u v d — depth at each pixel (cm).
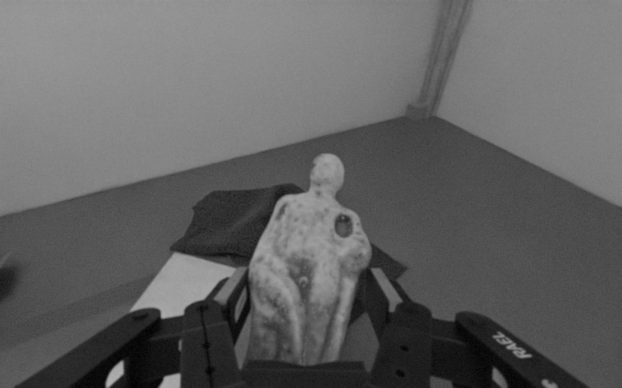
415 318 8.8
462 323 8.6
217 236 40.0
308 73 54.4
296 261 13.0
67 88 39.2
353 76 59.6
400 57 62.2
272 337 11.3
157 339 8.5
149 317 8.8
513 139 58.0
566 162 50.8
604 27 41.5
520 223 43.2
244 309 12.3
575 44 45.0
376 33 55.9
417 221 43.6
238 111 52.6
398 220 43.8
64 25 35.3
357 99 63.8
